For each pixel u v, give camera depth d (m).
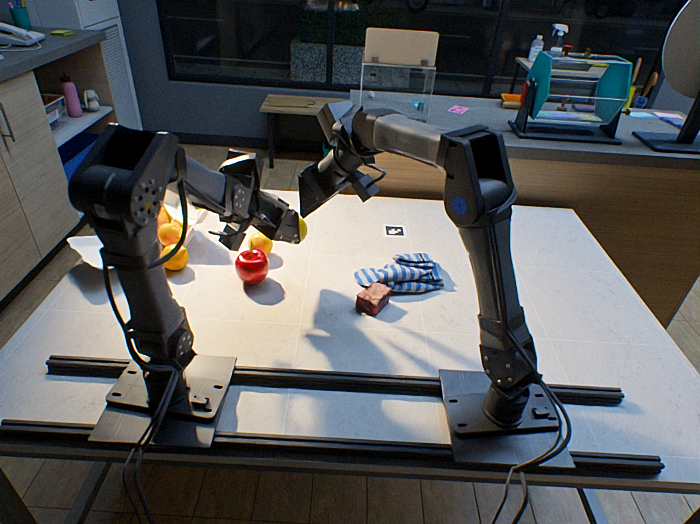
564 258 1.246
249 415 0.790
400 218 1.374
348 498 1.409
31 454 0.754
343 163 0.876
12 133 1.828
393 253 1.220
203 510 1.357
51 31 2.406
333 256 1.193
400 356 0.921
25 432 0.723
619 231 1.579
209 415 0.744
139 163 0.546
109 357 0.877
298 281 1.100
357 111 0.863
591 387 0.856
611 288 1.147
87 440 0.707
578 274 1.188
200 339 0.928
